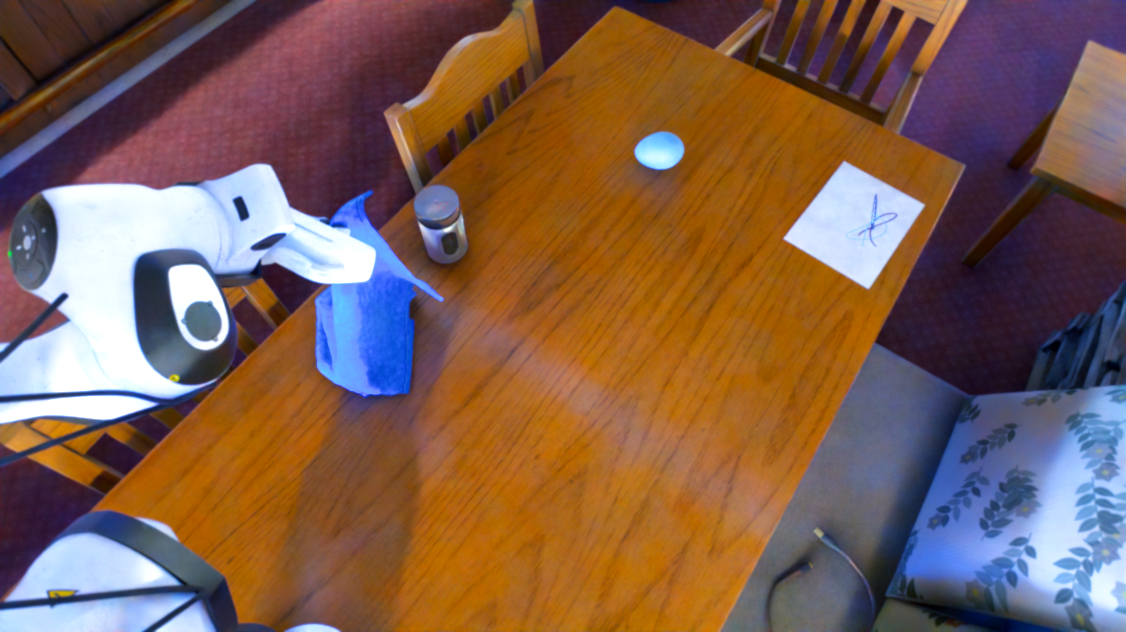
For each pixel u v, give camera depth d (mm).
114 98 2207
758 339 950
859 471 1156
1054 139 1588
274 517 821
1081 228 1985
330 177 2046
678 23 2420
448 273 999
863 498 1132
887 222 1055
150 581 439
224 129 2141
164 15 2091
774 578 1070
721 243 1032
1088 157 1561
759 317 968
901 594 1031
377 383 893
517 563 798
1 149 2058
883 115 1472
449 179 1088
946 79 2296
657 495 840
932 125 2185
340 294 793
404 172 2059
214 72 2272
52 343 529
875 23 1360
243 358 1743
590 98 1183
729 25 2418
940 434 1196
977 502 992
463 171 1097
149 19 2070
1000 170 2094
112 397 523
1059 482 915
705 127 1152
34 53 2012
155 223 514
